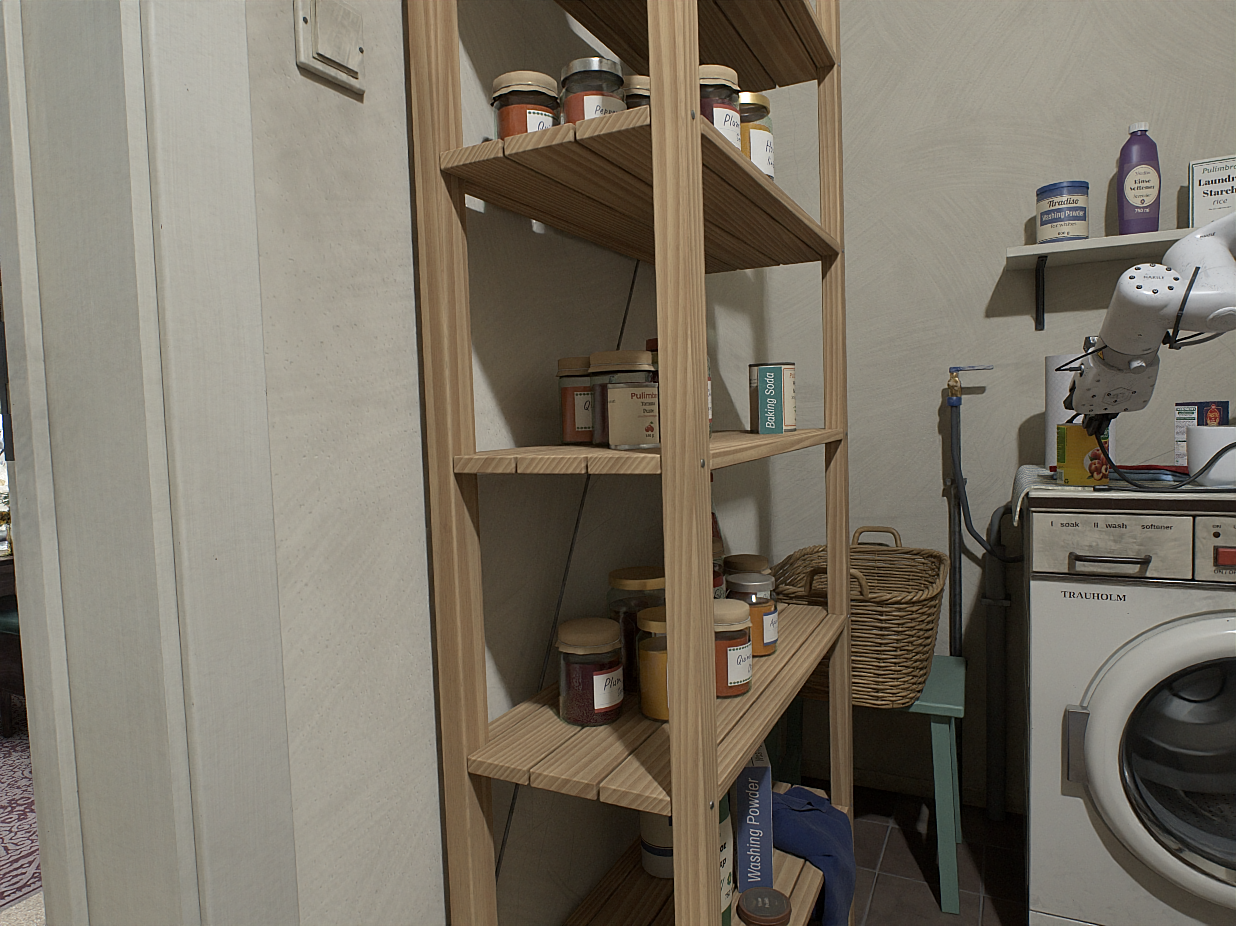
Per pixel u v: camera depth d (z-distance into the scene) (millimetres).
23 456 626
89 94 577
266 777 646
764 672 1056
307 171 705
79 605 627
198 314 594
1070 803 1263
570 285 1131
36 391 620
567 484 1121
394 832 801
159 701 587
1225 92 1604
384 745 789
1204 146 1626
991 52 1793
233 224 621
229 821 615
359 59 750
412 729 827
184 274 584
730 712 920
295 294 693
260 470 643
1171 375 1680
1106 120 1701
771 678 1033
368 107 773
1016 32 1767
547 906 1067
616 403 830
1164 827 1184
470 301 920
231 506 619
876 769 2021
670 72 671
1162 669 1154
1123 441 1728
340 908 735
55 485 631
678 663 705
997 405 1838
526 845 1021
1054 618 1256
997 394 1836
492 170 796
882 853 1726
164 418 584
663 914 1077
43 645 631
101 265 583
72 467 618
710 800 721
